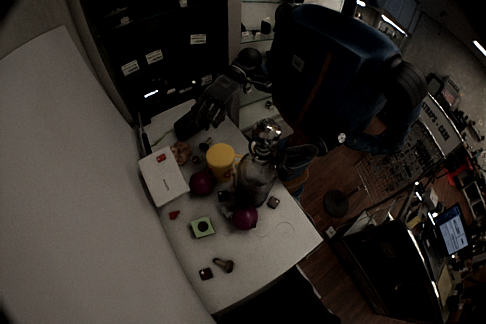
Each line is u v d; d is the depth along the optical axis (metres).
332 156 1.890
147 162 0.438
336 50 0.309
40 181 0.103
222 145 0.484
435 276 0.341
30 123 0.097
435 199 0.532
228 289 0.371
